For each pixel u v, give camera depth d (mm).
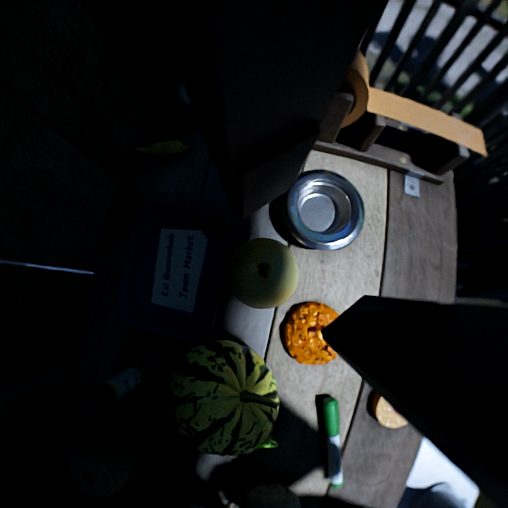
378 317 50
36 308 191
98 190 263
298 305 262
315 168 294
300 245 275
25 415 165
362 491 207
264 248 196
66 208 216
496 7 246
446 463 271
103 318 263
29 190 163
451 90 549
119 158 288
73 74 166
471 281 1060
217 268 270
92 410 148
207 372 169
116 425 234
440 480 264
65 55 146
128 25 202
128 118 278
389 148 281
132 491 212
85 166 229
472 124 552
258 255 192
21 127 135
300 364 248
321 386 242
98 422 235
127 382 209
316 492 211
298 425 233
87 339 258
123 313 240
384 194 285
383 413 218
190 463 225
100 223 282
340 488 211
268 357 251
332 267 269
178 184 295
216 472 222
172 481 218
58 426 215
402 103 226
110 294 269
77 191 227
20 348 169
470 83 1381
